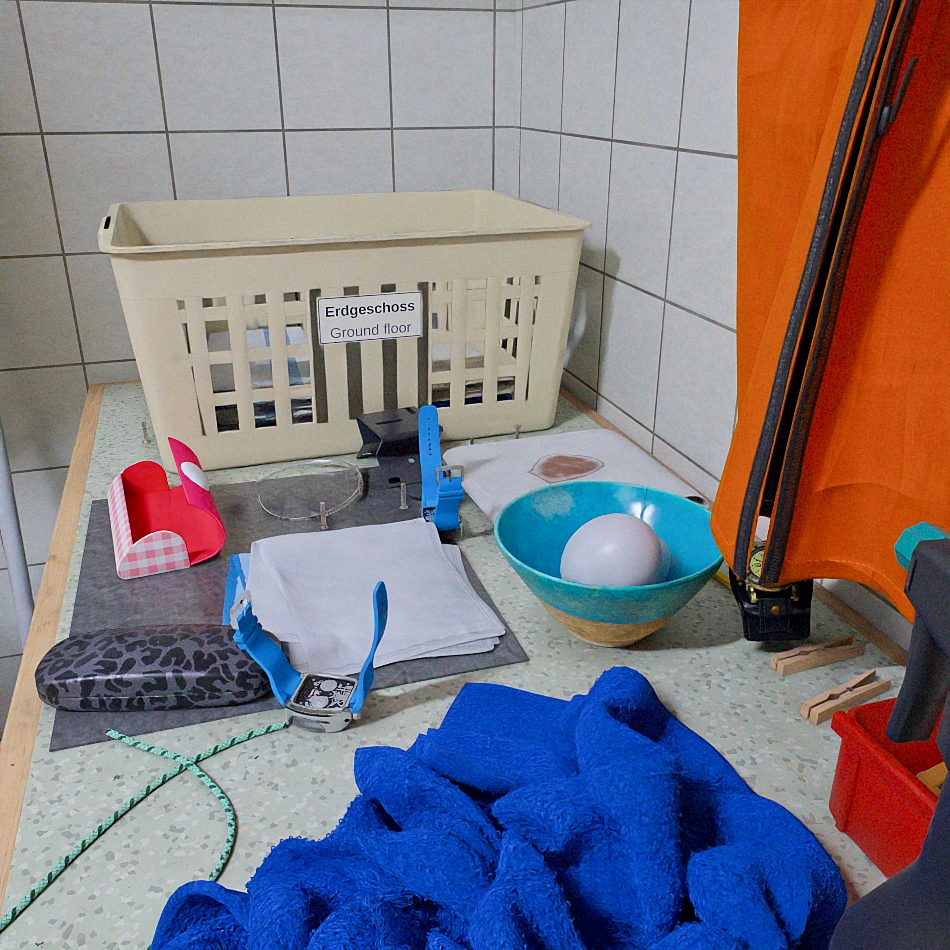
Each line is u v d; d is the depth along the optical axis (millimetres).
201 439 933
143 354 878
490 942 362
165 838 494
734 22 778
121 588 733
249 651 566
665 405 975
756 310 599
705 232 860
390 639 649
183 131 1183
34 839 494
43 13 1089
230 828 495
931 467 455
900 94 388
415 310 942
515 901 381
